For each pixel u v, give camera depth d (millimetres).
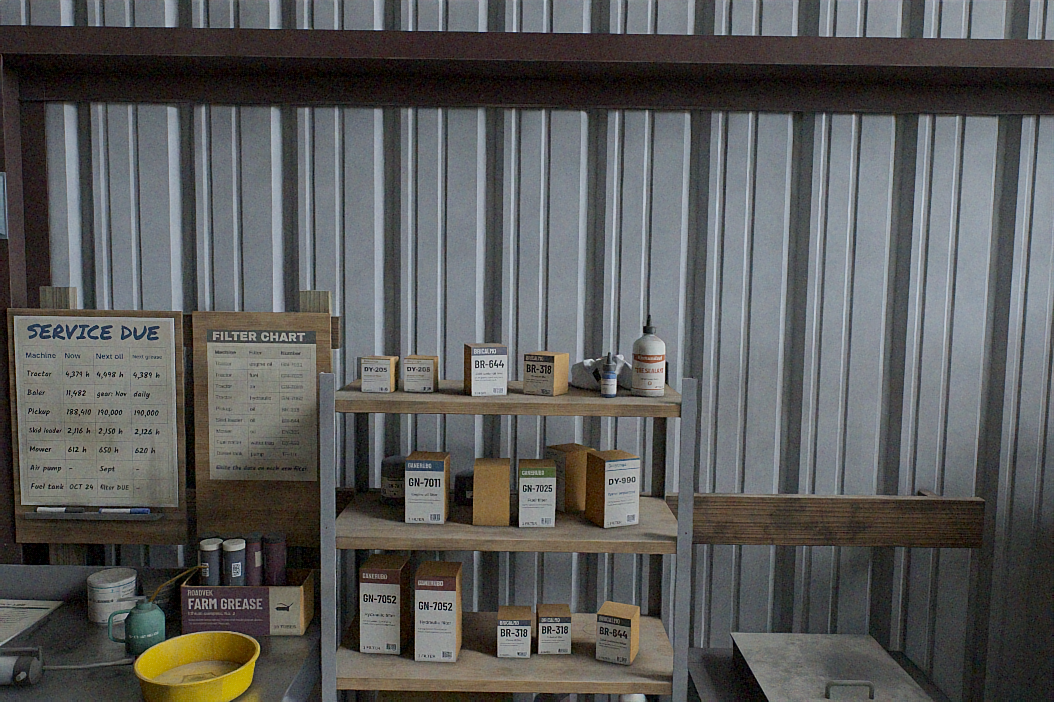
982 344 2450
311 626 2136
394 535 1890
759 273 2424
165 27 2173
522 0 2358
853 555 2498
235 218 2417
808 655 2059
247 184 2405
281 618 2074
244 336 2231
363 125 2390
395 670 1944
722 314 2435
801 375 2456
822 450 2470
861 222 2410
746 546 2497
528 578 2507
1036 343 2440
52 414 2248
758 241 2416
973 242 2414
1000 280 2448
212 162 2400
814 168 2397
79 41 2176
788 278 2457
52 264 2428
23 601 2254
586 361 2134
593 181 2433
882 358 2468
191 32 2173
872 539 2289
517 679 1909
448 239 2418
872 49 2172
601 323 2444
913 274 2423
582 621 2240
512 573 2511
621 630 1984
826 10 2357
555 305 2434
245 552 2128
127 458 2258
